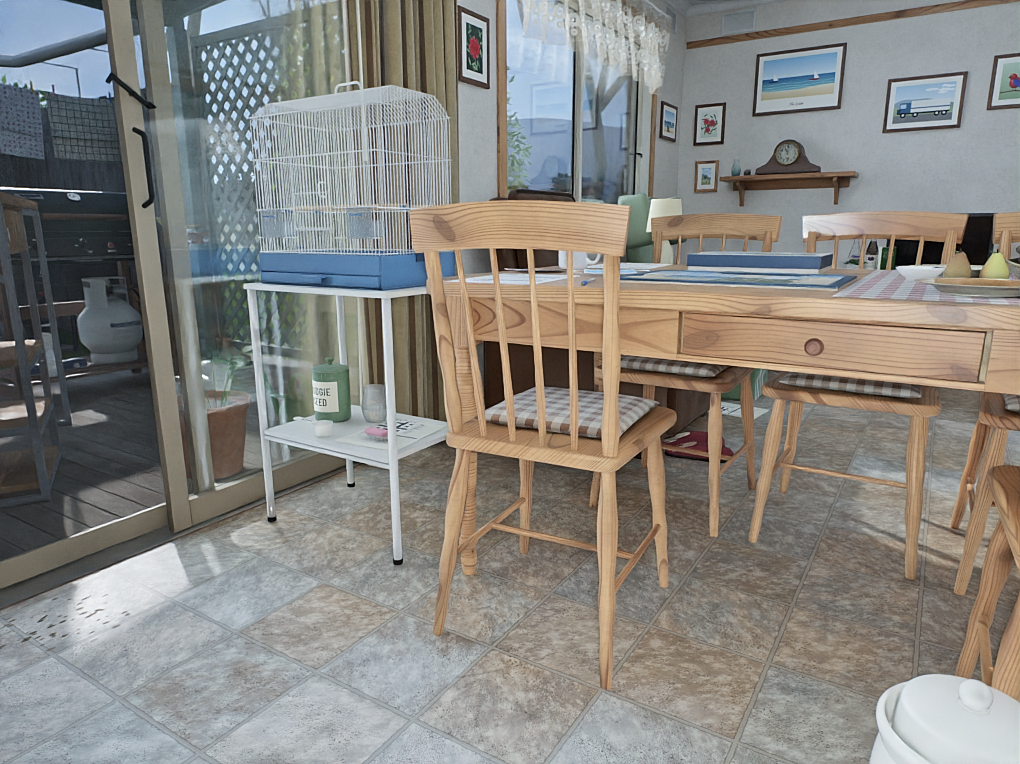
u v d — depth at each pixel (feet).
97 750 3.774
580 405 4.844
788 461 7.220
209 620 5.026
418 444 6.037
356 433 6.335
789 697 4.182
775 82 15.023
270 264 6.102
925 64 13.560
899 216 6.406
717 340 4.168
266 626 4.948
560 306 4.718
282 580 5.595
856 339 3.751
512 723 3.970
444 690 4.256
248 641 4.768
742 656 4.584
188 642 4.759
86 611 5.148
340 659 4.566
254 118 5.885
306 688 4.278
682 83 16.139
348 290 5.512
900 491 7.438
